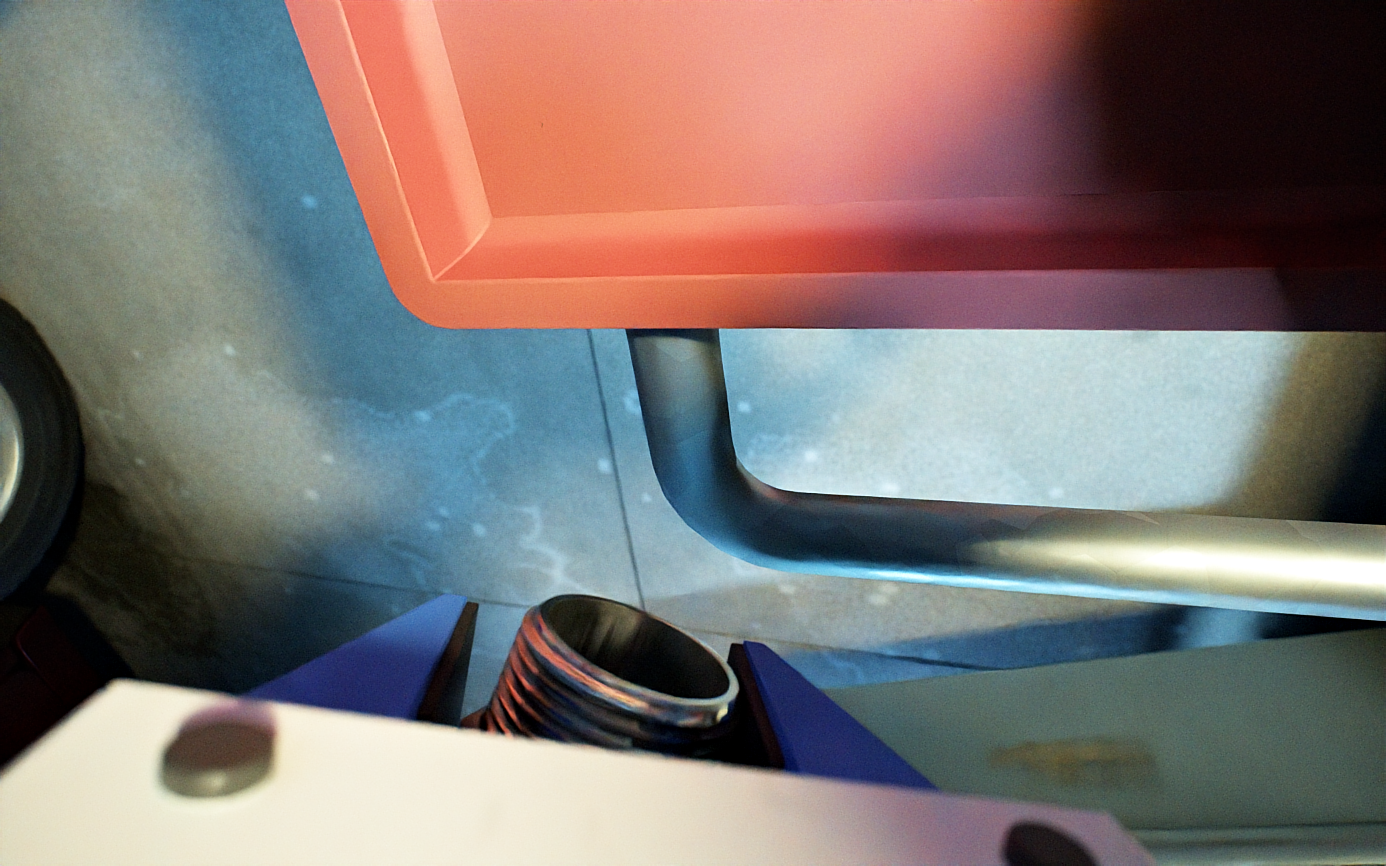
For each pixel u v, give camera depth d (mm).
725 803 52
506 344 1227
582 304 165
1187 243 139
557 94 163
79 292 1403
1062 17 133
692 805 51
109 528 1858
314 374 1373
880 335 1058
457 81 166
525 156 173
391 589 1703
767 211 166
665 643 122
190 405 1510
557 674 97
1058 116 142
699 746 99
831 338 1080
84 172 1237
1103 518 185
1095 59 135
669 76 155
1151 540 179
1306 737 706
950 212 156
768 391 1156
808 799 54
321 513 1606
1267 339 931
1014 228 152
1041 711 865
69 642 1613
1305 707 733
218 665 2134
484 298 171
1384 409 943
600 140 166
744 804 52
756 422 1195
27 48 1126
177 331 1398
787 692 108
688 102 157
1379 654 754
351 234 1178
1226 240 138
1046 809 59
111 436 1637
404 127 160
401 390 1343
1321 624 1151
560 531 1451
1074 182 148
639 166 167
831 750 94
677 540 1388
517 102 166
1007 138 146
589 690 93
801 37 145
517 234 183
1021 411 1071
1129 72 135
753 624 1469
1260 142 136
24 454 1481
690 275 156
